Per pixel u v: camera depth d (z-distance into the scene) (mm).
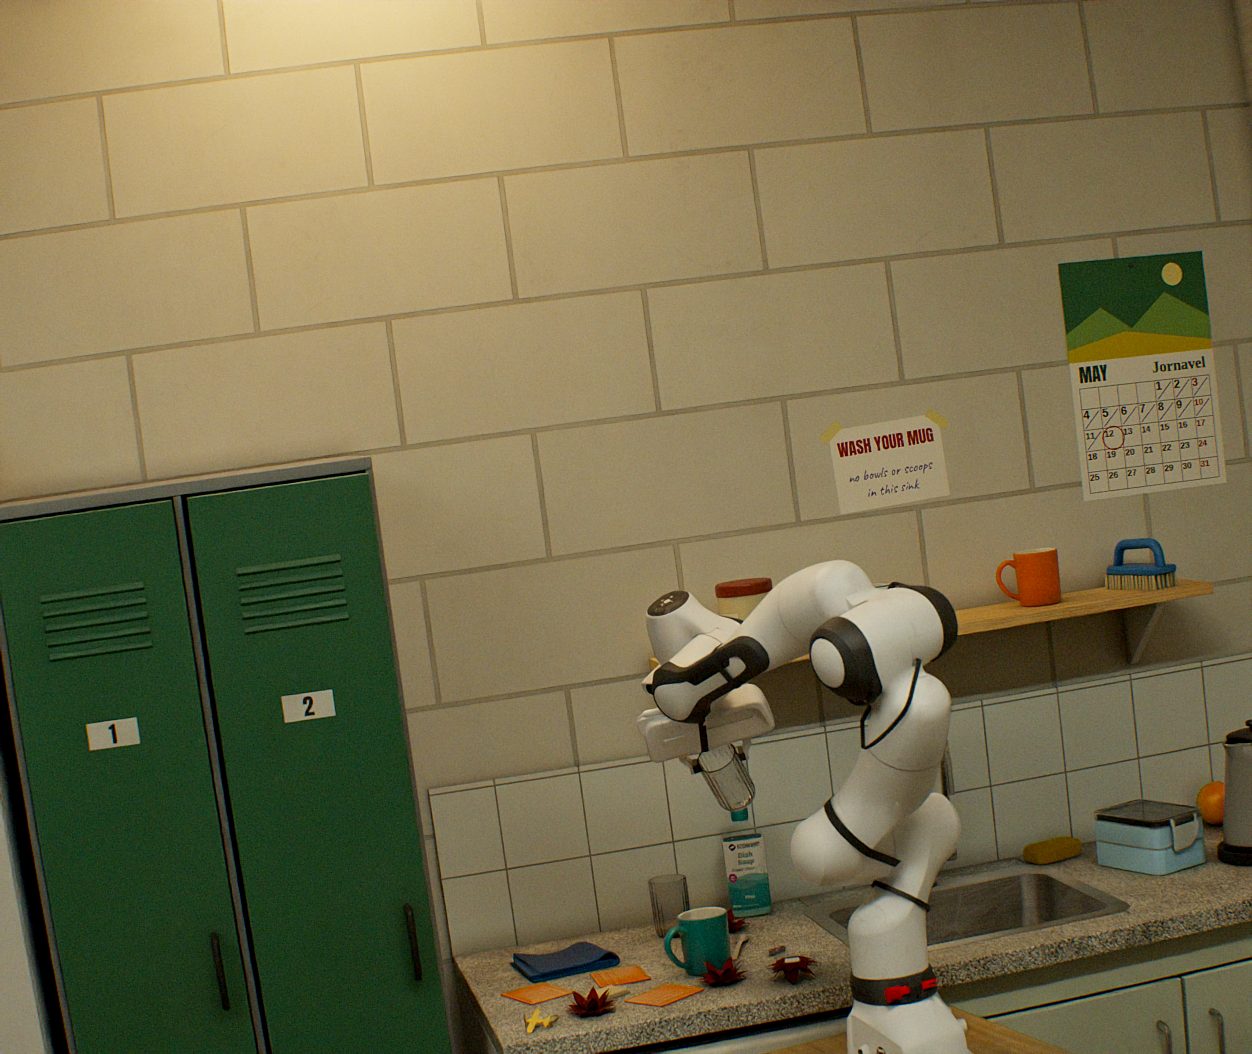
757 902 3895
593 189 3899
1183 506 4139
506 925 3903
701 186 3937
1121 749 4119
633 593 3938
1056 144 4065
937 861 3143
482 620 3888
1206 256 4132
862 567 4018
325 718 3373
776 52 3955
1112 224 4092
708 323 3948
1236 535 4163
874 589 3050
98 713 3305
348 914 3390
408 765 3401
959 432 4046
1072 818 4105
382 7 3815
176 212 3759
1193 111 4118
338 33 3802
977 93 4032
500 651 3896
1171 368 4120
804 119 3969
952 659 4058
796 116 3966
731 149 3945
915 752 2977
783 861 3998
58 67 3709
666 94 3919
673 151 3925
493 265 3870
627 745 3946
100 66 3723
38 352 3722
